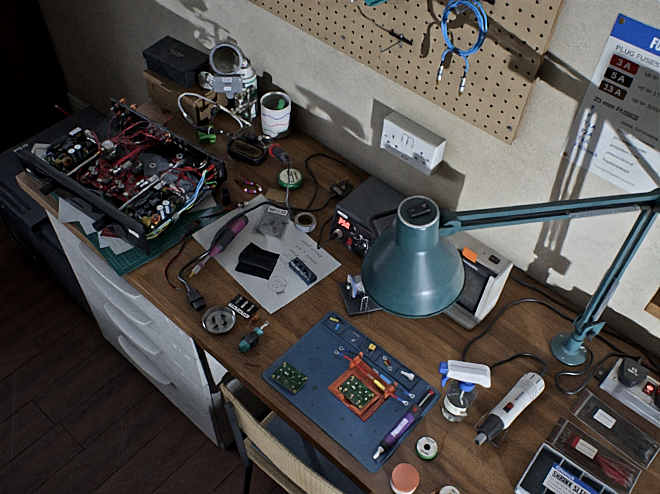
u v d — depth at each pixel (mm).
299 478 1204
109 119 1687
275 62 1661
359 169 1671
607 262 1305
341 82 1532
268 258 1454
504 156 1324
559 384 1308
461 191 1473
